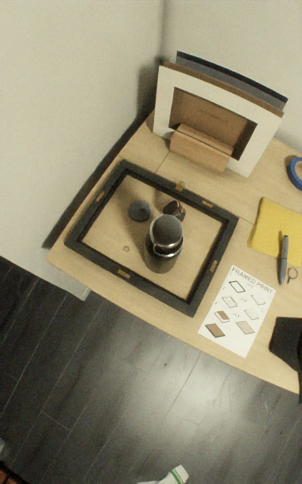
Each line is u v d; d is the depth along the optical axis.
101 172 0.797
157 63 0.717
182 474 1.022
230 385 1.203
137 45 0.555
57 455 1.027
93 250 0.597
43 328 1.258
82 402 1.145
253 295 0.584
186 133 0.652
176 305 0.554
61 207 0.673
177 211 0.565
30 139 0.428
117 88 0.606
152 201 0.651
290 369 0.527
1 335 1.226
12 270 1.348
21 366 1.181
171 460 1.054
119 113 0.696
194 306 0.554
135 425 1.119
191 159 0.685
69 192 0.674
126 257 0.602
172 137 0.645
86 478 0.993
